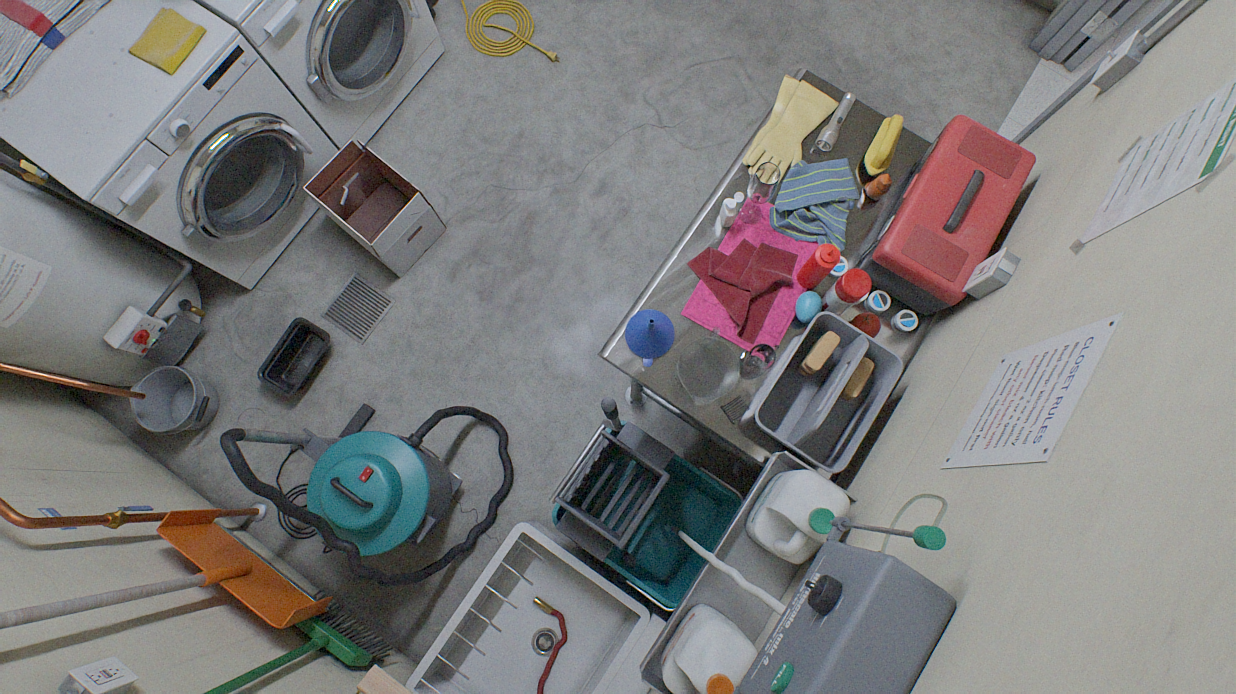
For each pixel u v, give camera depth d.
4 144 2.059
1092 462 0.710
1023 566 0.712
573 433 2.425
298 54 2.089
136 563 1.711
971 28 2.800
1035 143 1.756
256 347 2.488
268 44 1.967
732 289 1.596
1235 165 0.793
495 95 2.719
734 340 1.576
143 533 1.871
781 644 0.928
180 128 1.816
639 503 2.069
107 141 1.742
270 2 1.883
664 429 2.429
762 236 1.633
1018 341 1.088
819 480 1.257
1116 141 1.214
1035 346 1.011
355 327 2.502
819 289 1.608
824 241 1.622
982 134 1.500
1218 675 0.436
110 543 1.715
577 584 2.284
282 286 2.540
